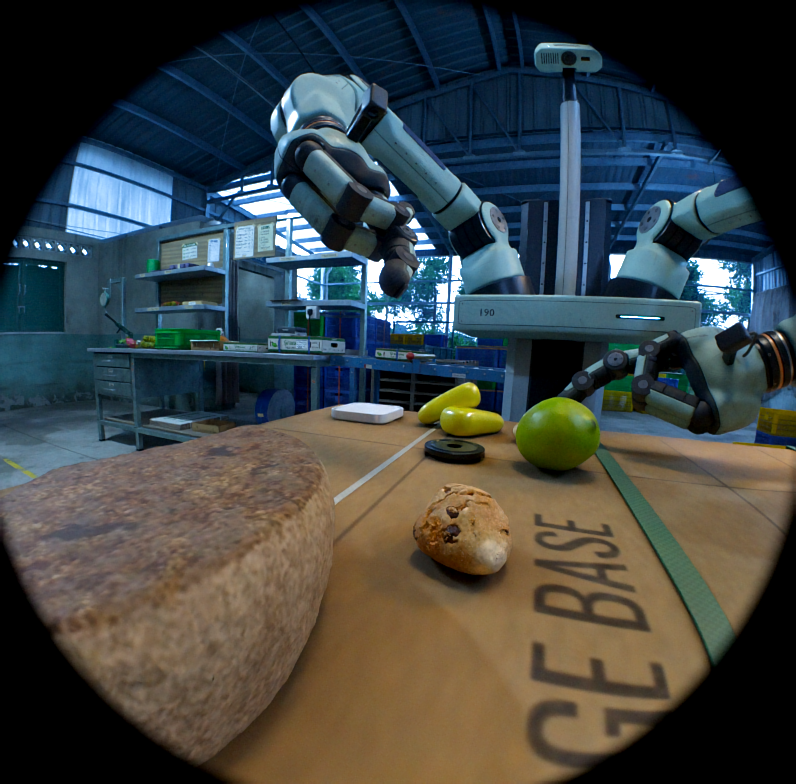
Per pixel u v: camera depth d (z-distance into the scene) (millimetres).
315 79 367
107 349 2794
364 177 318
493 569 152
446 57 4649
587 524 216
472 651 118
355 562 170
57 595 53
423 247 10275
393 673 108
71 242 4706
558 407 294
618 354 382
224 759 73
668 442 452
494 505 171
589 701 95
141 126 4844
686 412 319
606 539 197
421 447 385
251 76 4469
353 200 271
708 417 307
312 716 91
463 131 5255
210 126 5339
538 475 308
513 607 141
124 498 100
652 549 184
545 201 977
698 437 4368
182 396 4760
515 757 79
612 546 189
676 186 5525
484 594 149
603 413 6172
